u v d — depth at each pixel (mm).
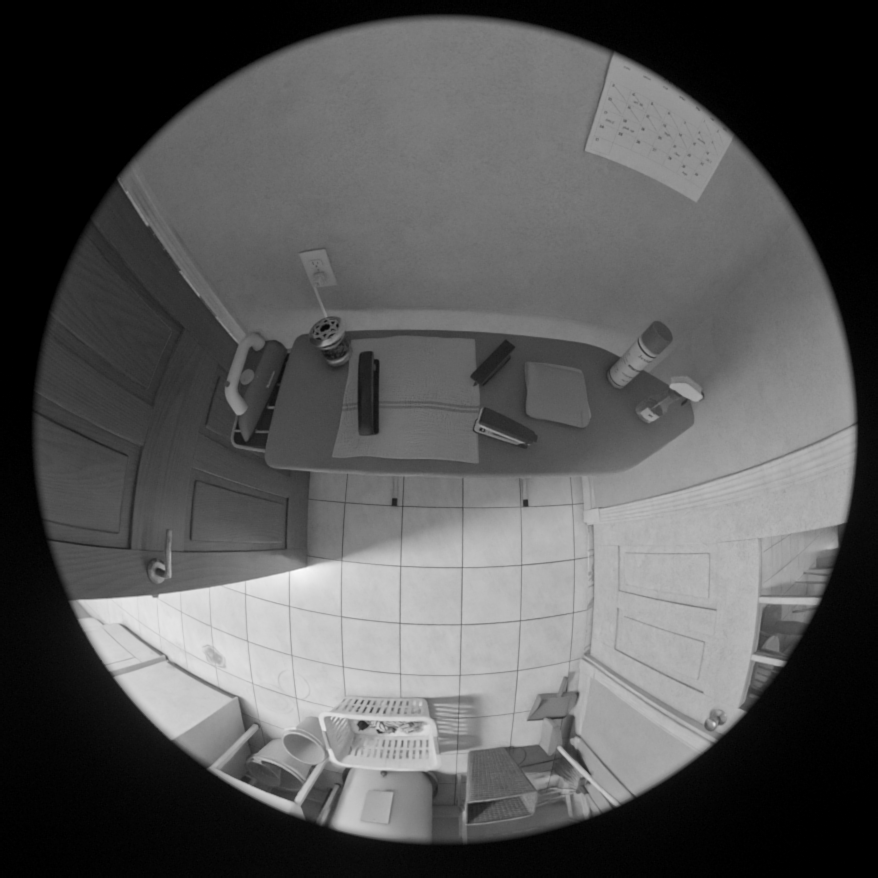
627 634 859
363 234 473
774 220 197
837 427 171
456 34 109
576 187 346
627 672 752
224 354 696
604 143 243
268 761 565
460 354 666
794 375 289
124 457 326
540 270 557
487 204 411
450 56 146
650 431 615
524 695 1012
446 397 622
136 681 444
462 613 1197
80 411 208
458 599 1223
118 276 247
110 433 293
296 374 635
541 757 815
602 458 585
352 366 645
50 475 132
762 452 399
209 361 626
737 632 347
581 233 443
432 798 654
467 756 820
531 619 1186
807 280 189
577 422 601
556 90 180
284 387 622
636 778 316
